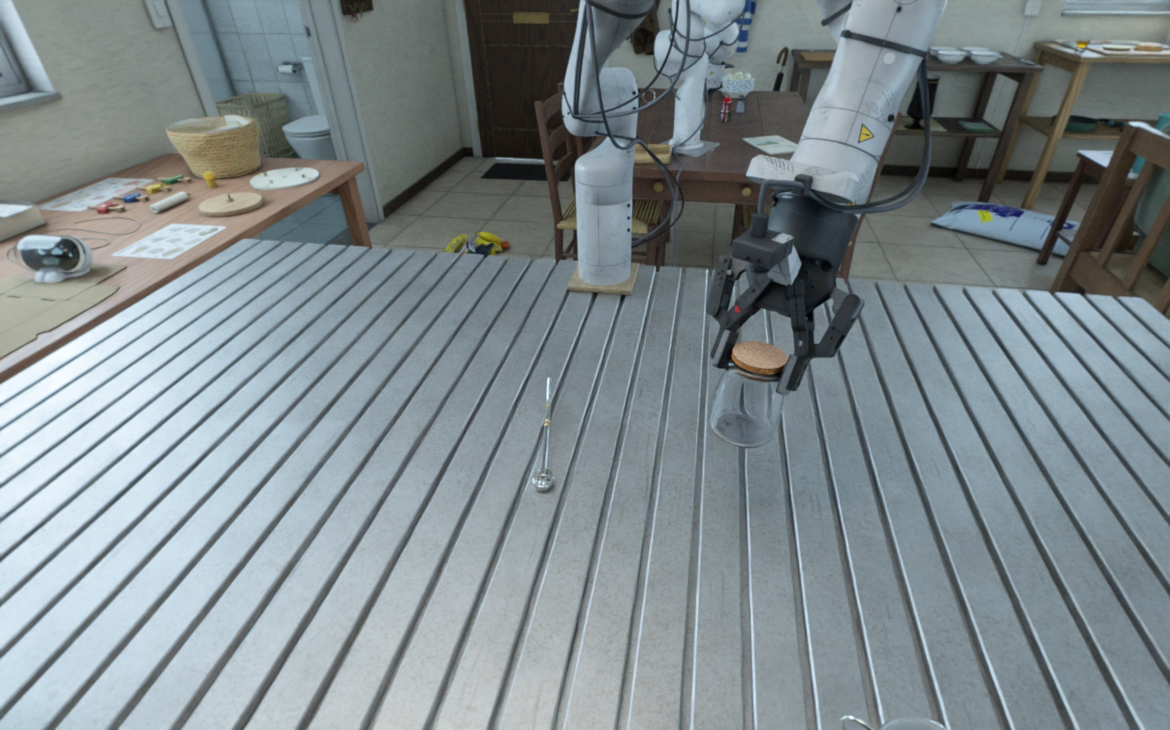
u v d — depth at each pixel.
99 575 0.571
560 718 0.473
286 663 0.499
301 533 0.610
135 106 2.056
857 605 0.542
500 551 0.604
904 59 0.483
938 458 0.691
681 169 1.991
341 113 3.297
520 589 0.554
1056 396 0.784
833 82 0.507
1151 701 0.468
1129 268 2.379
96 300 1.254
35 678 0.495
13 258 1.438
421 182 4.126
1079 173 2.829
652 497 0.662
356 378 0.846
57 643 0.515
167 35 2.150
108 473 0.683
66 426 0.751
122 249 1.476
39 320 1.187
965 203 3.630
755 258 0.469
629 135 0.903
